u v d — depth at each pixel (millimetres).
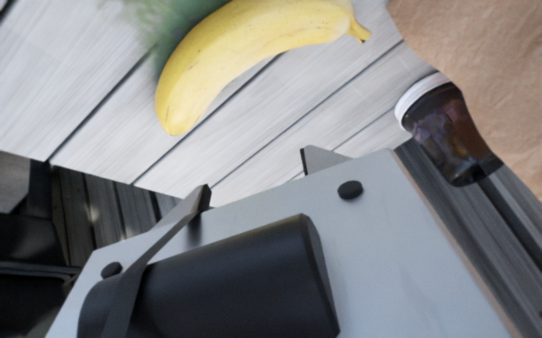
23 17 251
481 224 546
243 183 490
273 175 496
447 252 76
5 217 799
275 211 112
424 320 66
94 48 283
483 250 539
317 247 82
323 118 432
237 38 267
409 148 626
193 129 388
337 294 78
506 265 520
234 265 77
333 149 494
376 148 520
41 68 283
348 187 104
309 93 392
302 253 73
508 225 529
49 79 292
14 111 305
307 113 421
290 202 113
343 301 76
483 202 550
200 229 120
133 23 276
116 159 384
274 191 121
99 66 296
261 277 74
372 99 431
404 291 73
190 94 294
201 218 125
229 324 73
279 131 427
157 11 275
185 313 76
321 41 289
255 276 74
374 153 116
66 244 1149
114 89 322
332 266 85
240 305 73
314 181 117
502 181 544
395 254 81
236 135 410
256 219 112
